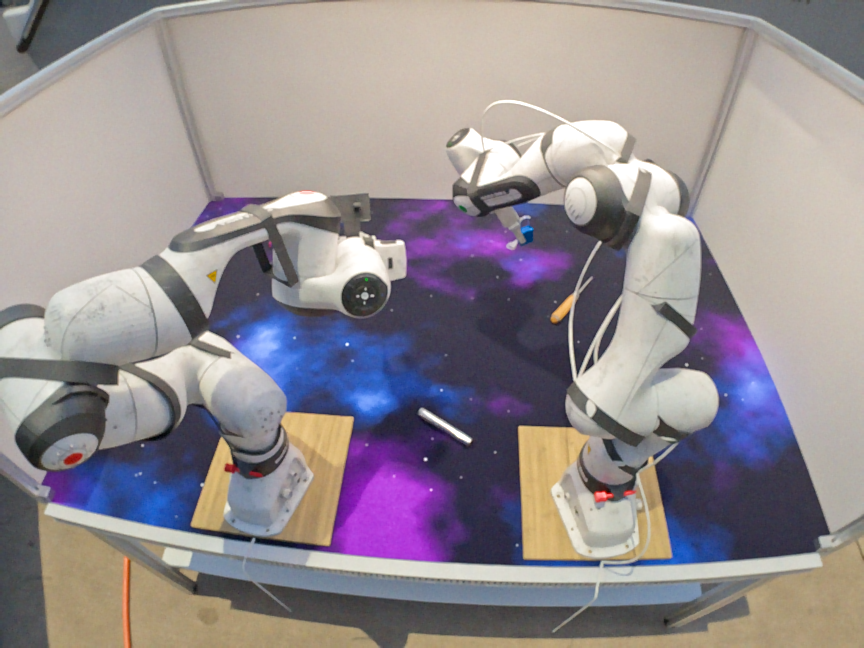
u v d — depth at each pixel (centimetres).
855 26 140.0
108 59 114.8
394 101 153.5
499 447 109.2
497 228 166.9
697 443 107.9
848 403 89.4
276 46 141.3
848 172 90.0
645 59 135.4
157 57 137.5
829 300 97.8
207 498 99.0
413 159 168.8
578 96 147.0
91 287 47.3
